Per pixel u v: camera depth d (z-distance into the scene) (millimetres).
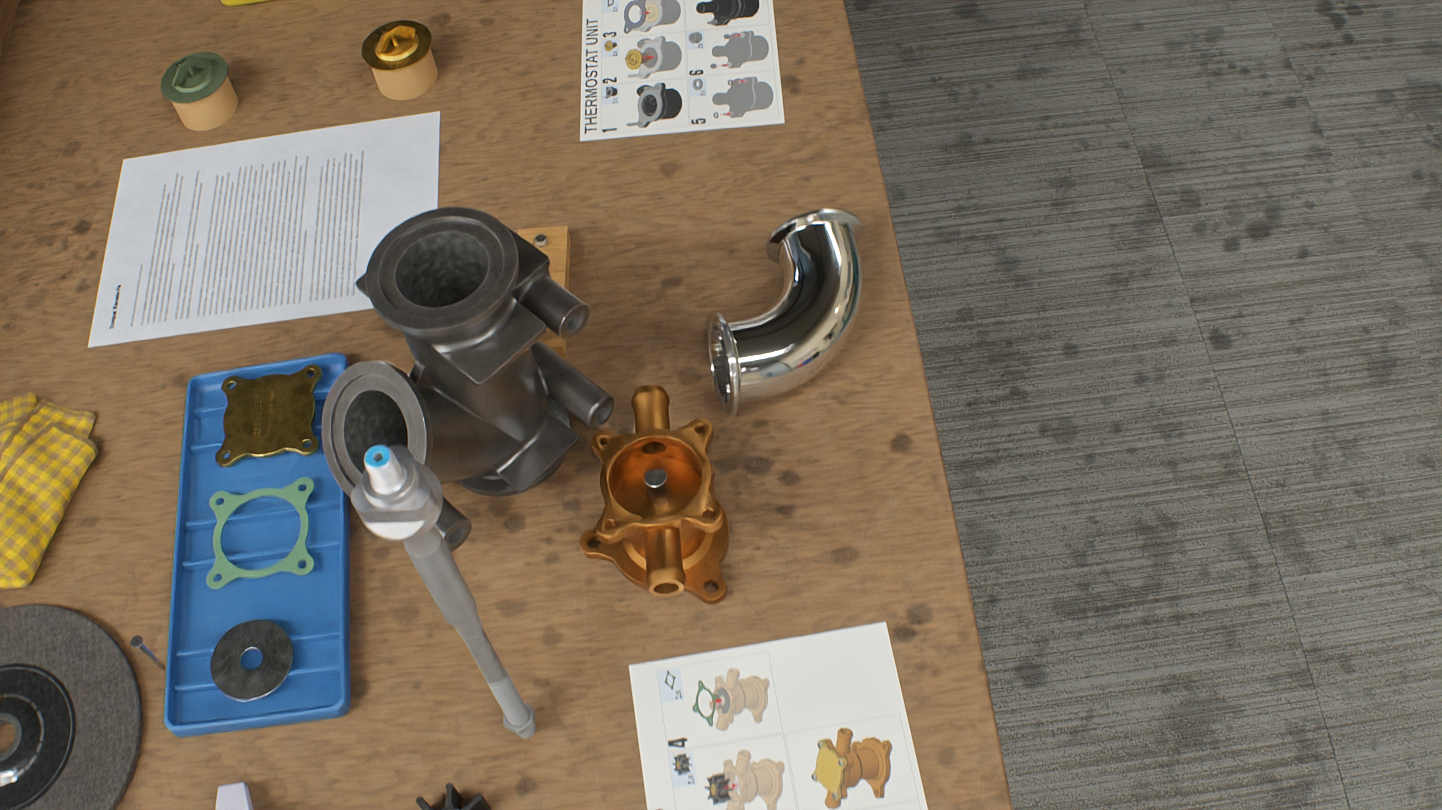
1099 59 2283
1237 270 2036
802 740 788
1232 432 1894
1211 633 1743
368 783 794
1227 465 1867
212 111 1075
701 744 792
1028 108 2236
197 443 924
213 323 982
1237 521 1822
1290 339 1965
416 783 792
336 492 896
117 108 1112
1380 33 2274
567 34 1108
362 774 798
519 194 1022
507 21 1123
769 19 1098
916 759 777
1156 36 2303
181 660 839
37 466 908
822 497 870
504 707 761
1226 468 1865
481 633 688
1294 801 1619
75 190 1067
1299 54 2260
